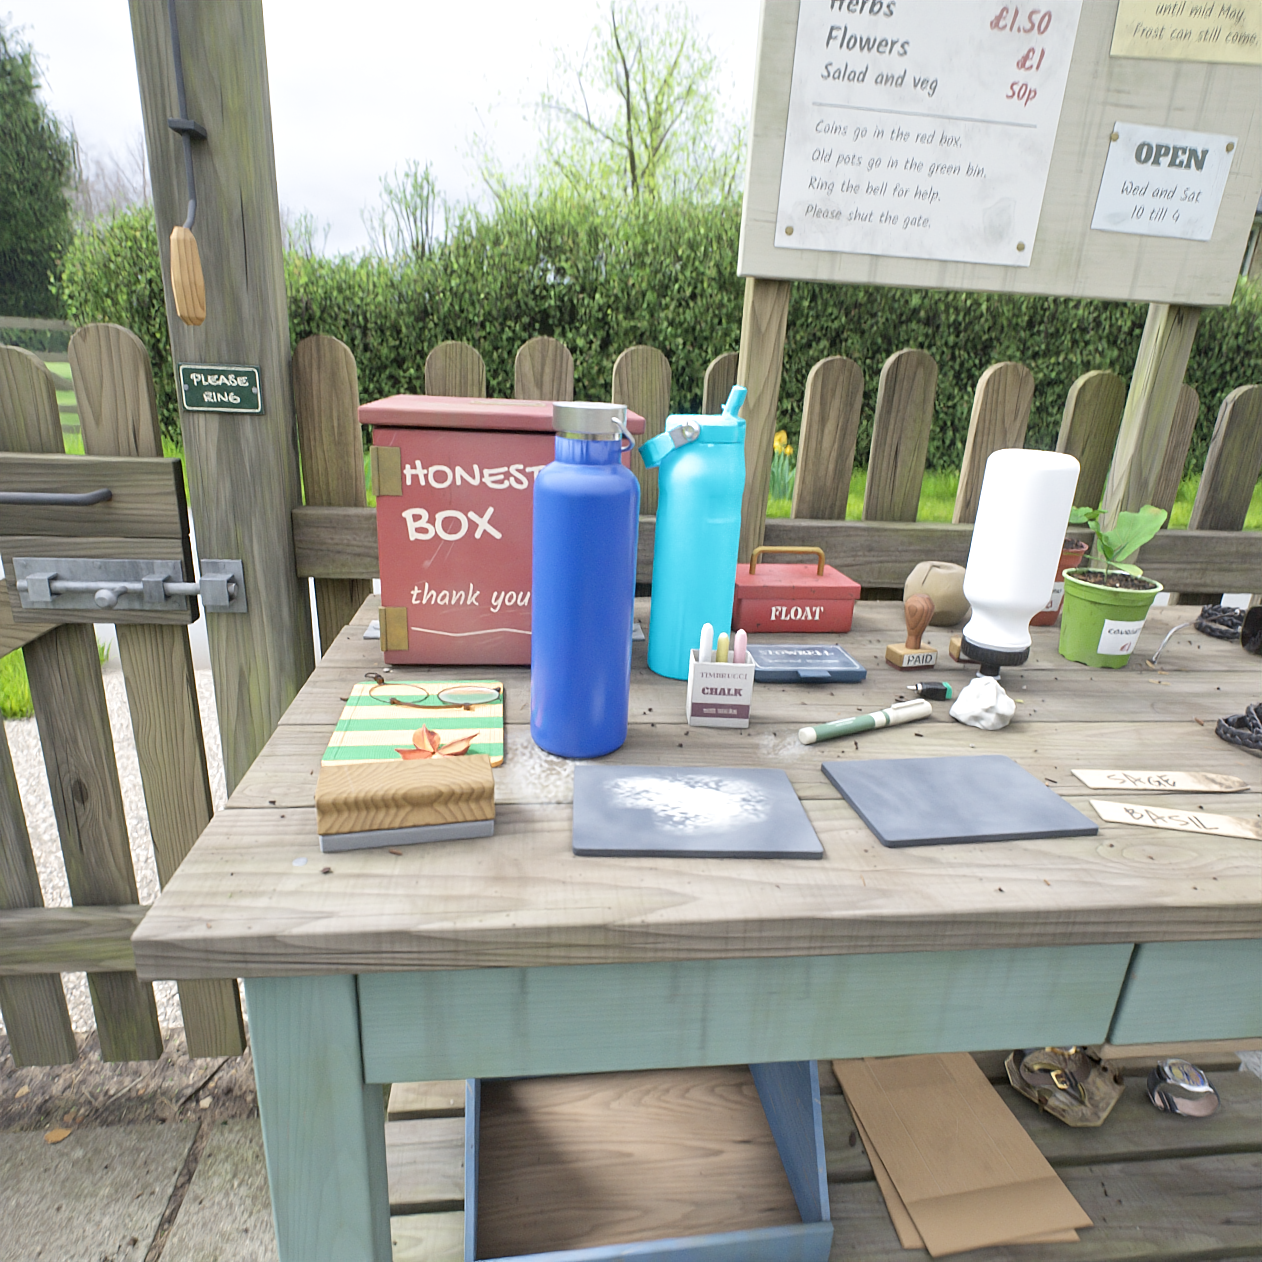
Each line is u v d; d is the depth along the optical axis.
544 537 0.533
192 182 0.791
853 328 7.532
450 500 0.682
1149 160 0.890
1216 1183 0.858
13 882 1.073
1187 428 1.096
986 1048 0.525
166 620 0.954
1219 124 0.886
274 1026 0.453
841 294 7.037
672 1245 0.715
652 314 7.140
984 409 1.057
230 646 0.972
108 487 0.899
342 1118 0.479
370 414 0.648
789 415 7.308
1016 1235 0.789
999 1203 0.819
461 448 0.670
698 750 0.601
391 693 0.663
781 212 0.866
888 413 1.045
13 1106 1.175
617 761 0.579
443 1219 0.784
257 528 0.931
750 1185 0.823
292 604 0.978
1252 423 1.104
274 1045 0.457
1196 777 0.593
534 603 0.559
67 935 1.076
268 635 0.973
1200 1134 0.913
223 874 0.435
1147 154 0.887
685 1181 0.824
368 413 0.647
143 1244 1.001
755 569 0.894
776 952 0.431
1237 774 0.606
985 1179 0.843
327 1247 0.512
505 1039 0.480
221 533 0.928
